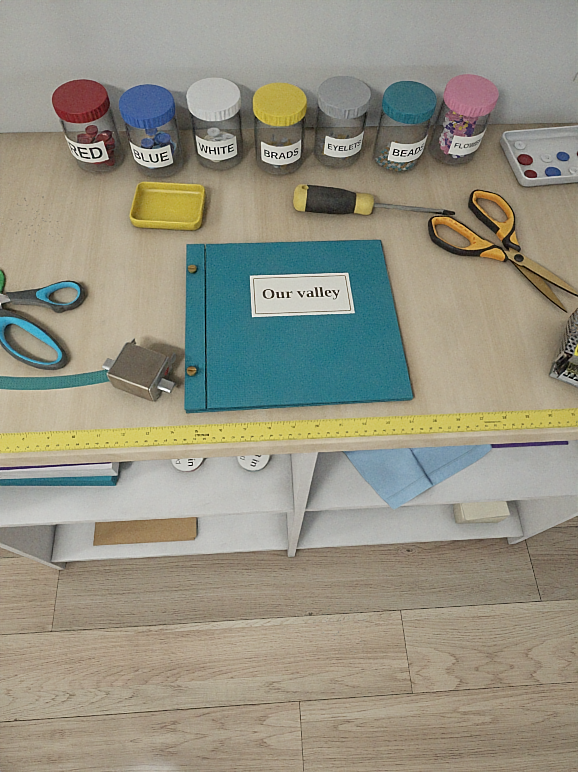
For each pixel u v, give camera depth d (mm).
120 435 544
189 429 548
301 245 654
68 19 627
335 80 674
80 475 913
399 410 564
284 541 1282
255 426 552
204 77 699
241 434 547
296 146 686
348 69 701
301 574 1341
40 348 589
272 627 1283
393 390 566
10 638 1259
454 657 1262
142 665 1239
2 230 667
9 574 1325
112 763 1152
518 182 728
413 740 1184
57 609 1290
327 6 631
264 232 675
